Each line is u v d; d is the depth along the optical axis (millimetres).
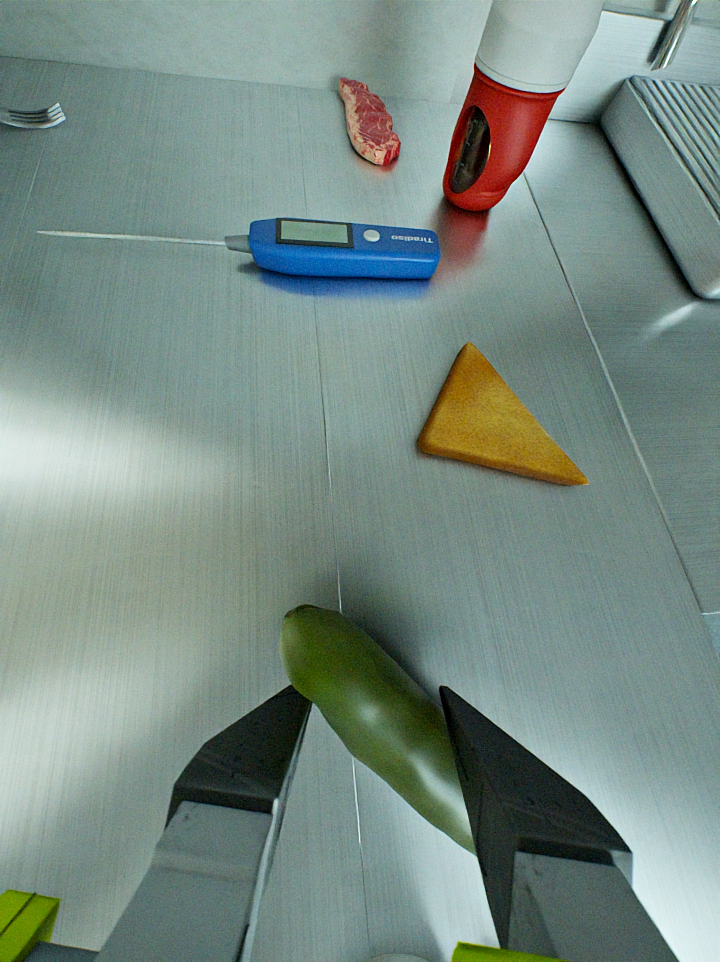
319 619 98
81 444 140
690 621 144
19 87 209
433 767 87
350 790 112
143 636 120
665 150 221
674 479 167
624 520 156
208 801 60
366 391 164
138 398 149
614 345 193
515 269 205
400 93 256
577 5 127
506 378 176
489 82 152
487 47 145
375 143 216
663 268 221
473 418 152
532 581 142
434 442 146
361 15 214
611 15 211
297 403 158
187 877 50
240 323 169
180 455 143
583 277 210
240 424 151
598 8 131
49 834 100
